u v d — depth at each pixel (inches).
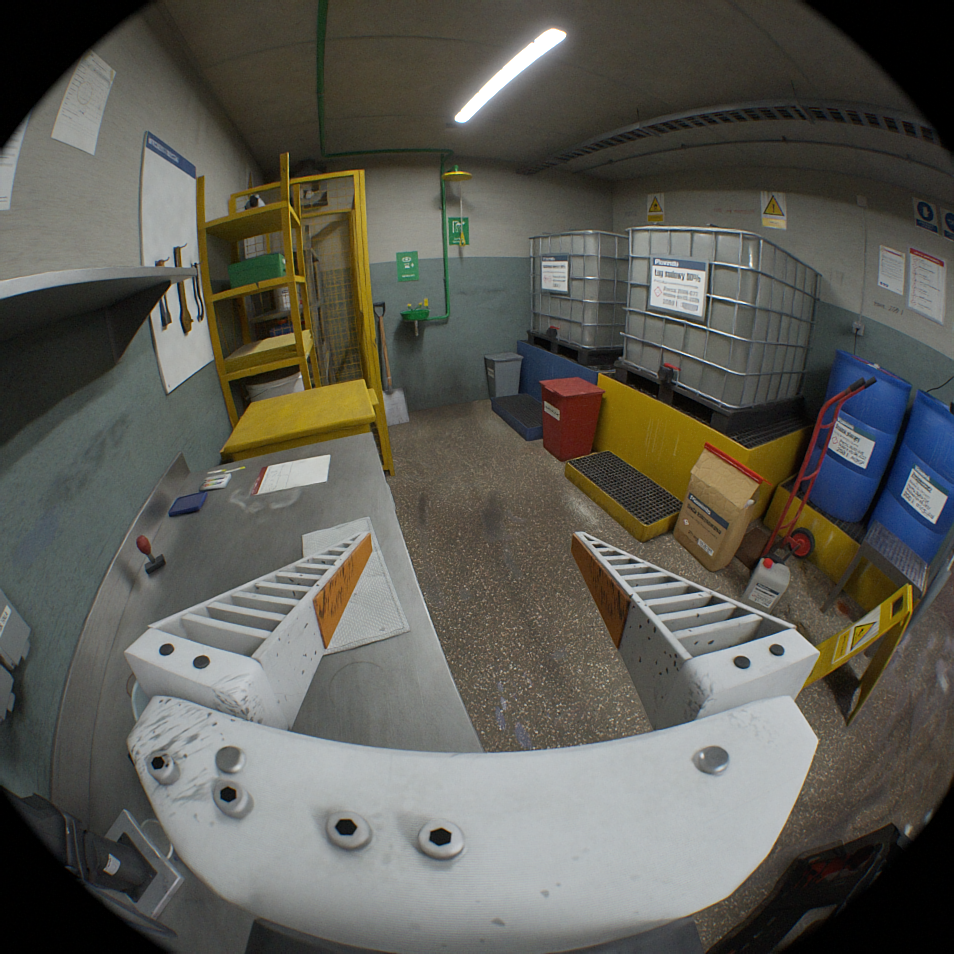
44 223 6.71
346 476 34.64
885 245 33.40
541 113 61.65
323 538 26.37
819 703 32.47
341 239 102.68
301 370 57.95
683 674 2.49
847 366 46.95
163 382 31.78
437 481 98.31
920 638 29.21
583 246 90.32
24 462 9.56
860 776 16.23
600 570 4.80
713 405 65.59
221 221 39.34
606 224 130.36
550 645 54.22
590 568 5.24
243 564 23.75
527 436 116.39
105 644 14.00
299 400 52.81
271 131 52.15
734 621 2.97
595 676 48.35
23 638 5.69
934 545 28.40
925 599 24.75
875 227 33.70
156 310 28.74
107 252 16.95
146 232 22.97
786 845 14.53
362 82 40.94
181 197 29.49
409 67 37.95
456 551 74.73
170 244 29.70
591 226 129.03
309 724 13.96
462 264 121.96
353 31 22.78
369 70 36.70
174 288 32.97
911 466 34.56
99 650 13.07
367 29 23.06
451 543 76.91
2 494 7.15
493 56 35.44
